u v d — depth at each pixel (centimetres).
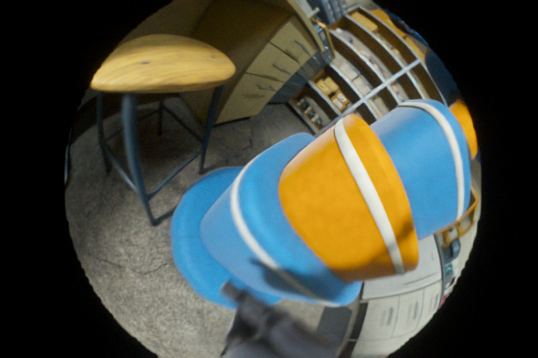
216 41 39.0
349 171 10.6
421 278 50.3
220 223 19.6
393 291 64.8
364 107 152.1
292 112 171.4
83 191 17.1
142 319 14.9
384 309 58.4
